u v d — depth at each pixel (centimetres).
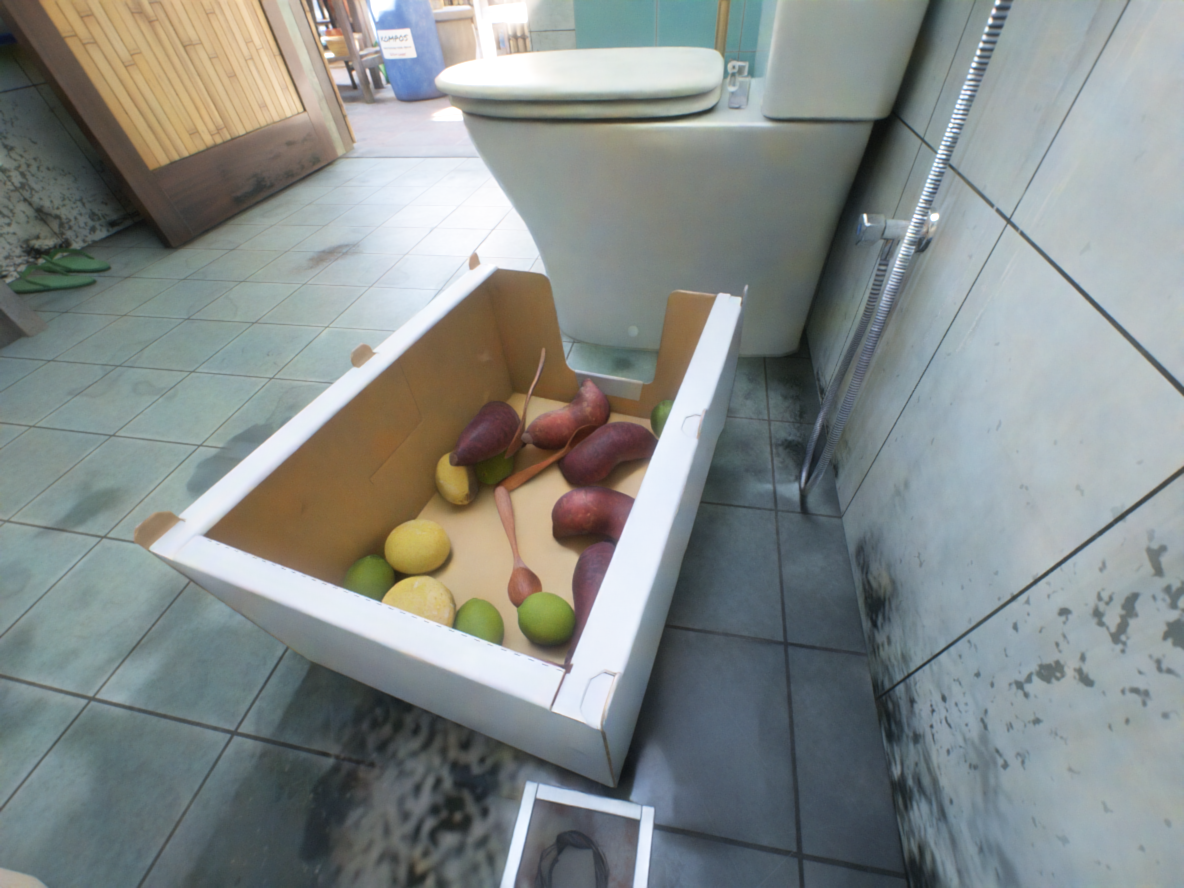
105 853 42.7
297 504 48.4
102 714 51.3
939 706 38.2
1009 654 31.1
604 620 30.9
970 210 41.2
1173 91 23.3
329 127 203.0
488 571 61.7
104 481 76.1
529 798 44.5
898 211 56.9
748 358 92.4
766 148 60.9
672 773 45.9
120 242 150.5
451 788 45.7
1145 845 21.0
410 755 47.7
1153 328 23.4
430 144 218.8
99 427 85.7
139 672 54.4
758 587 59.1
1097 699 24.4
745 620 56.2
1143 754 21.6
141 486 75.0
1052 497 28.9
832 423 74.3
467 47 319.9
